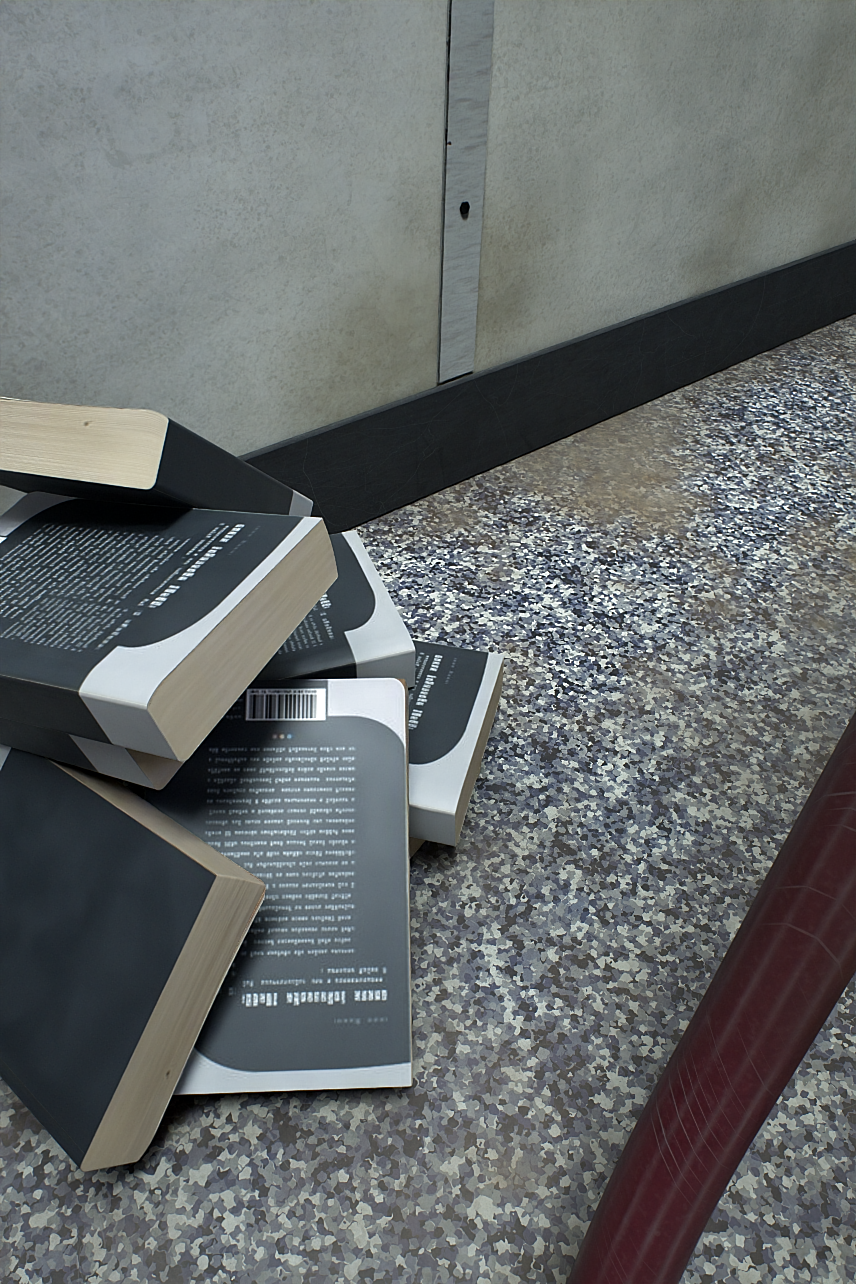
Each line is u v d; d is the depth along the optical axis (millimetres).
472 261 649
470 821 495
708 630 622
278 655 454
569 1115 381
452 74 561
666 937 445
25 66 419
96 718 315
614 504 739
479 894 460
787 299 946
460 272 647
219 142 494
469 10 547
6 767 398
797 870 193
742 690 578
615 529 712
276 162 520
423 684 484
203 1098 383
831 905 188
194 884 329
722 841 489
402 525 709
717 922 451
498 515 723
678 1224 224
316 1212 352
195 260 519
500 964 432
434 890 462
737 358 941
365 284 603
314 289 580
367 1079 365
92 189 465
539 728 549
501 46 577
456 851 480
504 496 745
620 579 663
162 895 335
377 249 595
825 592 657
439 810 423
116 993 333
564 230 696
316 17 493
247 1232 346
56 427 373
